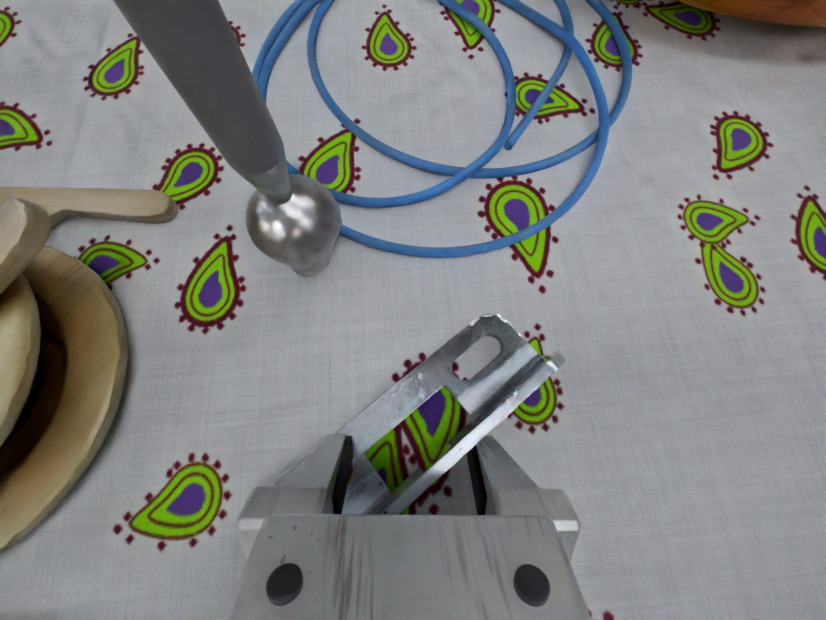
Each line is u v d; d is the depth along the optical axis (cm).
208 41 6.6
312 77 19.8
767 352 15.5
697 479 13.8
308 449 14.1
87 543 13.0
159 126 19.0
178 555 12.9
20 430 13.0
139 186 17.8
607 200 17.8
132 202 16.6
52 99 19.6
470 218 17.4
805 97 20.1
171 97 19.7
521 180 18.2
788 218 17.6
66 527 13.1
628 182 18.2
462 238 17.1
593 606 12.5
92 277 14.9
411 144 18.8
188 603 12.4
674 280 16.5
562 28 20.5
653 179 18.3
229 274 16.4
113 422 14.3
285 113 19.4
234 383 14.8
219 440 14.1
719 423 14.5
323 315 15.8
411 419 14.4
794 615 12.5
